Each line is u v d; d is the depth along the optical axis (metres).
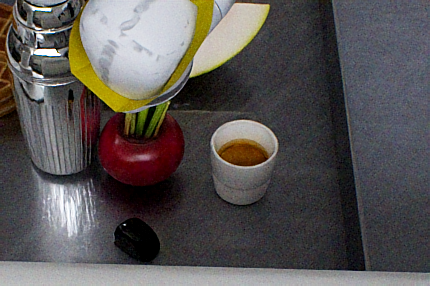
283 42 1.147
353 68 1.116
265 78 1.110
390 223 0.974
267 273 0.590
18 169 1.037
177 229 0.979
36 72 0.906
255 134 0.989
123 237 0.951
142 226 0.949
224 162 0.950
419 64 1.116
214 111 1.080
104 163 0.990
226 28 1.072
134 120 0.965
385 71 1.111
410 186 1.003
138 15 0.654
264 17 1.069
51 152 0.990
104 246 0.969
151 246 0.950
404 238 0.962
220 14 0.689
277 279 0.581
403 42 1.140
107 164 0.986
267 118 1.071
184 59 0.679
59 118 0.949
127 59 0.661
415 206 0.987
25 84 0.924
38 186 1.021
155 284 0.580
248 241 0.966
